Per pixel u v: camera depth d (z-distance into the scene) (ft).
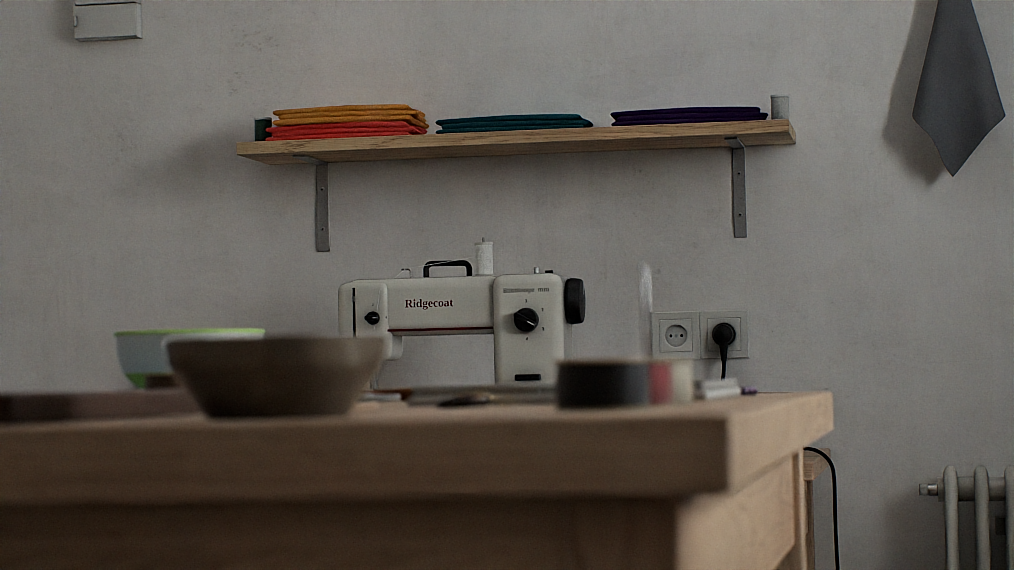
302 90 13.594
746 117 12.575
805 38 13.067
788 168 13.056
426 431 3.828
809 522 12.665
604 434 3.773
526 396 5.680
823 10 13.054
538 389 5.685
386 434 3.840
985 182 12.853
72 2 13.878
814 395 6.614
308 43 13.599
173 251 13.701
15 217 13.891
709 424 3.743
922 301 12.891
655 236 13.179
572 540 3.875
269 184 13.609
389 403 6.902
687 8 13.196
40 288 13.844
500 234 13.344
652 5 13.234
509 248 13.331
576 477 3.779
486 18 13.409
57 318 13.817
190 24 13.736
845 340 12.960
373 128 12.917
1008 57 12.857
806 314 13.005
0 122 13.932
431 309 12.193
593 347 13.219
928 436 12.856
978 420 12.810
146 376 6.444
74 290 13.804
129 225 13.757
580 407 4.313
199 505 4.024
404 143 12.794
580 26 13.306
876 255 12.947
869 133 12.981
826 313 12.985
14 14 13.942
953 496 12.421
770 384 13.027
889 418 12.899
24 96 13.910
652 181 13.194
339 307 12.282
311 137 12.954
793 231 13.037
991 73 12.675
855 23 13.019
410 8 13.494
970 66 12.690
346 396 4.220
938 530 12.826
